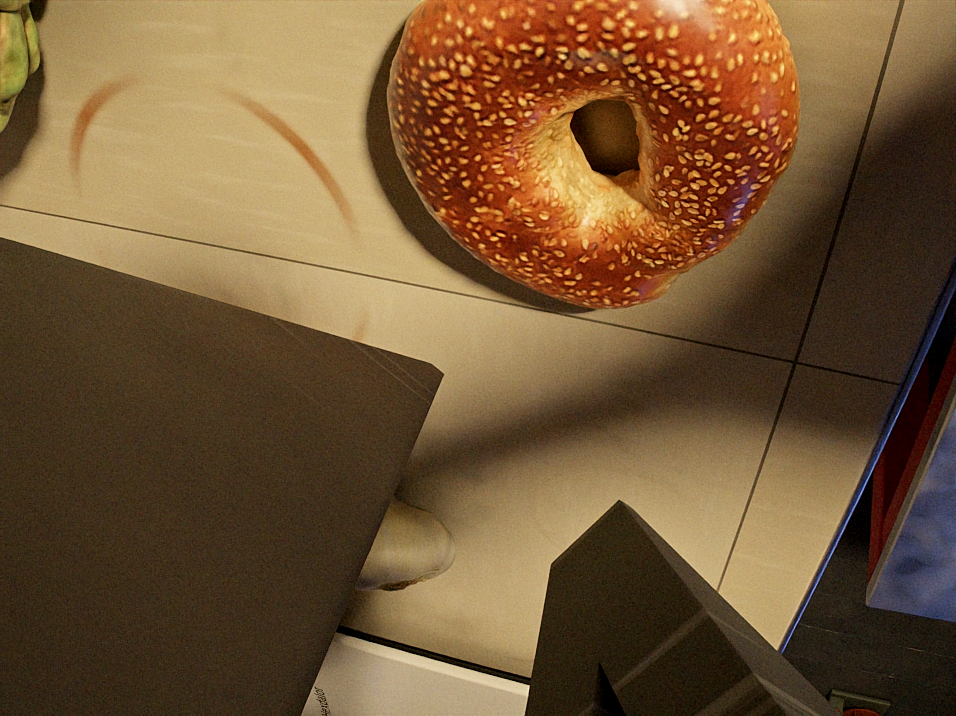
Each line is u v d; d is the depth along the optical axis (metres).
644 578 0.078
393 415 0.057
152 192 0.307
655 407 0.310
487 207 0.237
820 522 0.327
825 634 1.998
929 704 2.088
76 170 0.310
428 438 0.357
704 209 0.221
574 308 0.290
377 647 0.467
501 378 0.322
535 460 0.348
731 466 0.320
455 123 0.218
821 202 0.239
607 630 0.078
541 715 0.079
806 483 0.315
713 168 0.210
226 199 0.300
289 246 0.307
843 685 2.127
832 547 0.338
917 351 0.265
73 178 0.313
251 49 0.256
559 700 0.078
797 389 0.286
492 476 0.363
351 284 0.311
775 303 0.266
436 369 0.086
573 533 0.374
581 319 0.292
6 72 0.228
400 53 0.218
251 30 0.252
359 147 0.270
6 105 0.237
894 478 0.652
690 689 0.064
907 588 0.594
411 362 0.079
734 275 0.264
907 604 0.606
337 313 0.323
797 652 2.079
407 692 0.489
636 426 0.319
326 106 0.263
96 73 0.277
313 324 0.330
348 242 0.298
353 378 0.058
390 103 0.229
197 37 0.258
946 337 1.364
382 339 0.325
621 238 0.239
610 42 0.192
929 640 1.909
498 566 0.408
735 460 0.317
